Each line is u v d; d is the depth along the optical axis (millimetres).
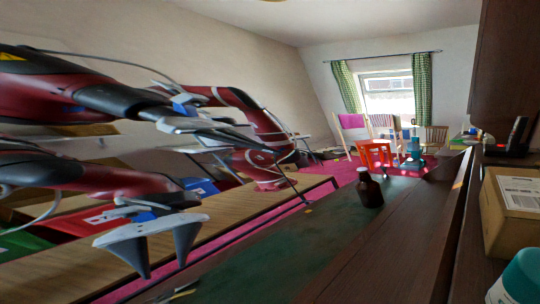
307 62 2742
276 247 411
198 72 1792
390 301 294
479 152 554
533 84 648
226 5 1596
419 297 126
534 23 544
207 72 1849
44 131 1205
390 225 491
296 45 2557
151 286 739
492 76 664
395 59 2393
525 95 677
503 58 620
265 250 403
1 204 1015
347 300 296
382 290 312
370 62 2502
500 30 575
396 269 354
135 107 290
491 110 745
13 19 1071
